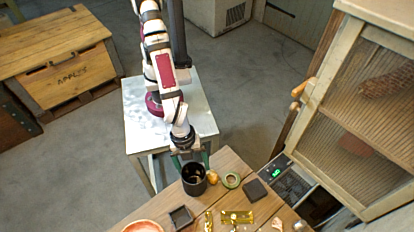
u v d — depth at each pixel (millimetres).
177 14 794
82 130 1987
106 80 2135
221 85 2267
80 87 2017
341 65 425
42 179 1727
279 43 2646
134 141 970
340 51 409
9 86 1662
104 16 3105
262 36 2736
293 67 2395
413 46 328
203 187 759
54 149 1880
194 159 1792
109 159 1812
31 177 1739
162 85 558
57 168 1778
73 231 1504
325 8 2211
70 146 1893
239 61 2475
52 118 2038
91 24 1942
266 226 731
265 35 2746
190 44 2680
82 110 2122
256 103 2116
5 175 1754
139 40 2754
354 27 372
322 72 459
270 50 2574
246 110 2070
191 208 770
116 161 1800
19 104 1810
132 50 2641
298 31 2562
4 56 1711
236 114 2046
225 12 2549
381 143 452
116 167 1769
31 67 1649
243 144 1861
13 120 1762
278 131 1927
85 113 2099
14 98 1778
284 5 2535
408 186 438
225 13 2558
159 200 789
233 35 2764
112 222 1531
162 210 769
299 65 2411
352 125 479
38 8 3284
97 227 1515
